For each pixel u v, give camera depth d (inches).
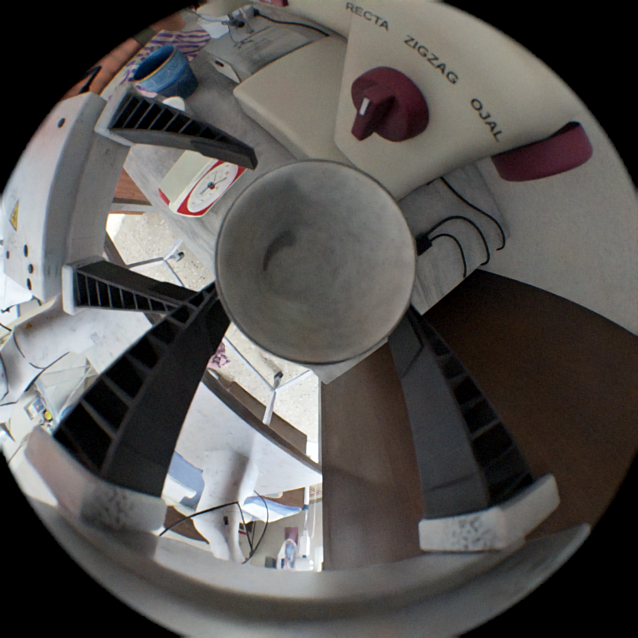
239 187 9.62
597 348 4.52
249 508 52.51
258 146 8.69
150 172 8.55
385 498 9.30
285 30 3.27
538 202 6.45
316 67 4.80
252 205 2.75
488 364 11.05
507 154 2.02
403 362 3.20
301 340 3.67
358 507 9.80
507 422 7.53
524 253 10.44
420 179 4.28
